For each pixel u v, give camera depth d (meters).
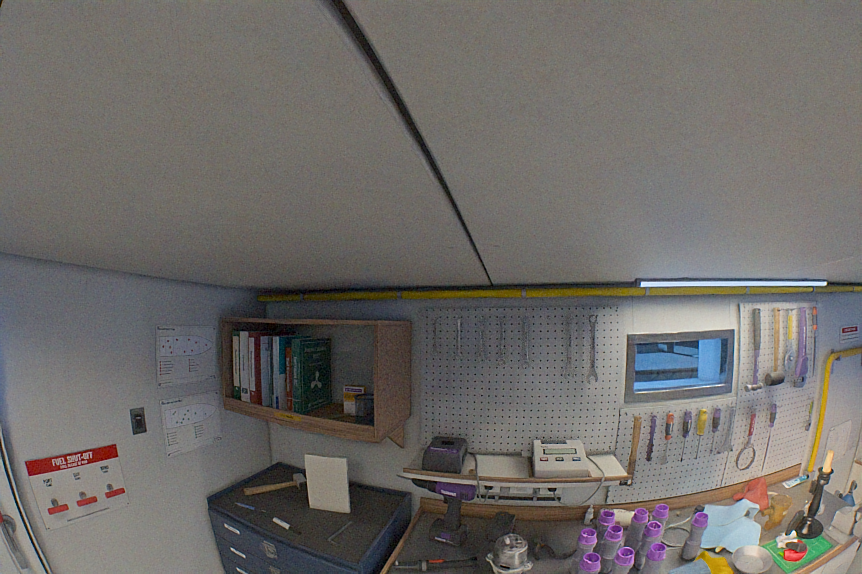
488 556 0.737
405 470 0.922
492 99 0.162
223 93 0.139
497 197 0.317
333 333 1.275
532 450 0.975
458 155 0.233
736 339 0.821
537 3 0.090
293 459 1.295
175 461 0.827
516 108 0.169
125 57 0.085
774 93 0.082
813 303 0.666
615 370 0.951
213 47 0.103
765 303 0.769
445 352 1.123
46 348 0.443
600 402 0.956
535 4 0.091
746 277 0.701
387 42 0.119
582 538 0.649
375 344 0.884
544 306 1.056
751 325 0.788
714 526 0.614
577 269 0.732
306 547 0.752
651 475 0.864
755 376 0.739
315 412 1.088
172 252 0.519
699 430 0.800
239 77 0.129
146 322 0.793
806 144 0.102
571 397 0.987
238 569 0.804
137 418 0.711
